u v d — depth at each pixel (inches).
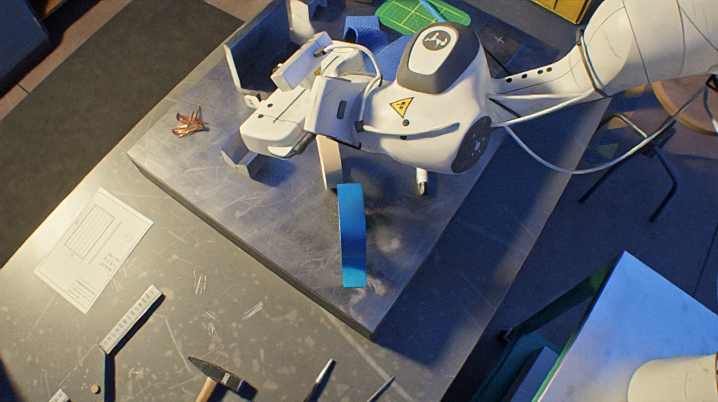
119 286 34.50
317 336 33.19
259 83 37.22
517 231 36.49
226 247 35.88
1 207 71.33
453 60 21.36
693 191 73.27
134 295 34.24
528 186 38.11
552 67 24.51
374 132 22.63
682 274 67.33
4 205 71.55
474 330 33.36
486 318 33.71
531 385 49.33
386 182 34.43
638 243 69.49
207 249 35.81
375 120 22.41
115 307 33.83
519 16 77.30
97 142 76.42
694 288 66.38
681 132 78.14
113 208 37.13
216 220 33.16
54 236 36.11
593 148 76.49
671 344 31.68
